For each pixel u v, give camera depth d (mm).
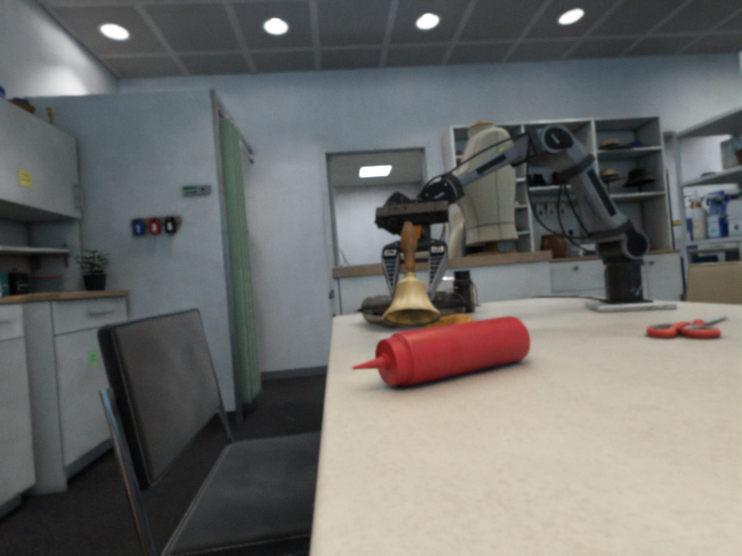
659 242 3729
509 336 420
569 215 3848
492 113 3818
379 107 3736
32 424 1776
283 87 3671
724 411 263
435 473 212
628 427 250
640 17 3295
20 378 1674
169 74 3556
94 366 2035
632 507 170
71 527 1490
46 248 2150
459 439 253
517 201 3714
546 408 295
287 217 3657
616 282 840
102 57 3227
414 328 806
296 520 655
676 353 427
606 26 3381
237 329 2550
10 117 1901
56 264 2345
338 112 3706
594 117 3895
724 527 153
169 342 777
